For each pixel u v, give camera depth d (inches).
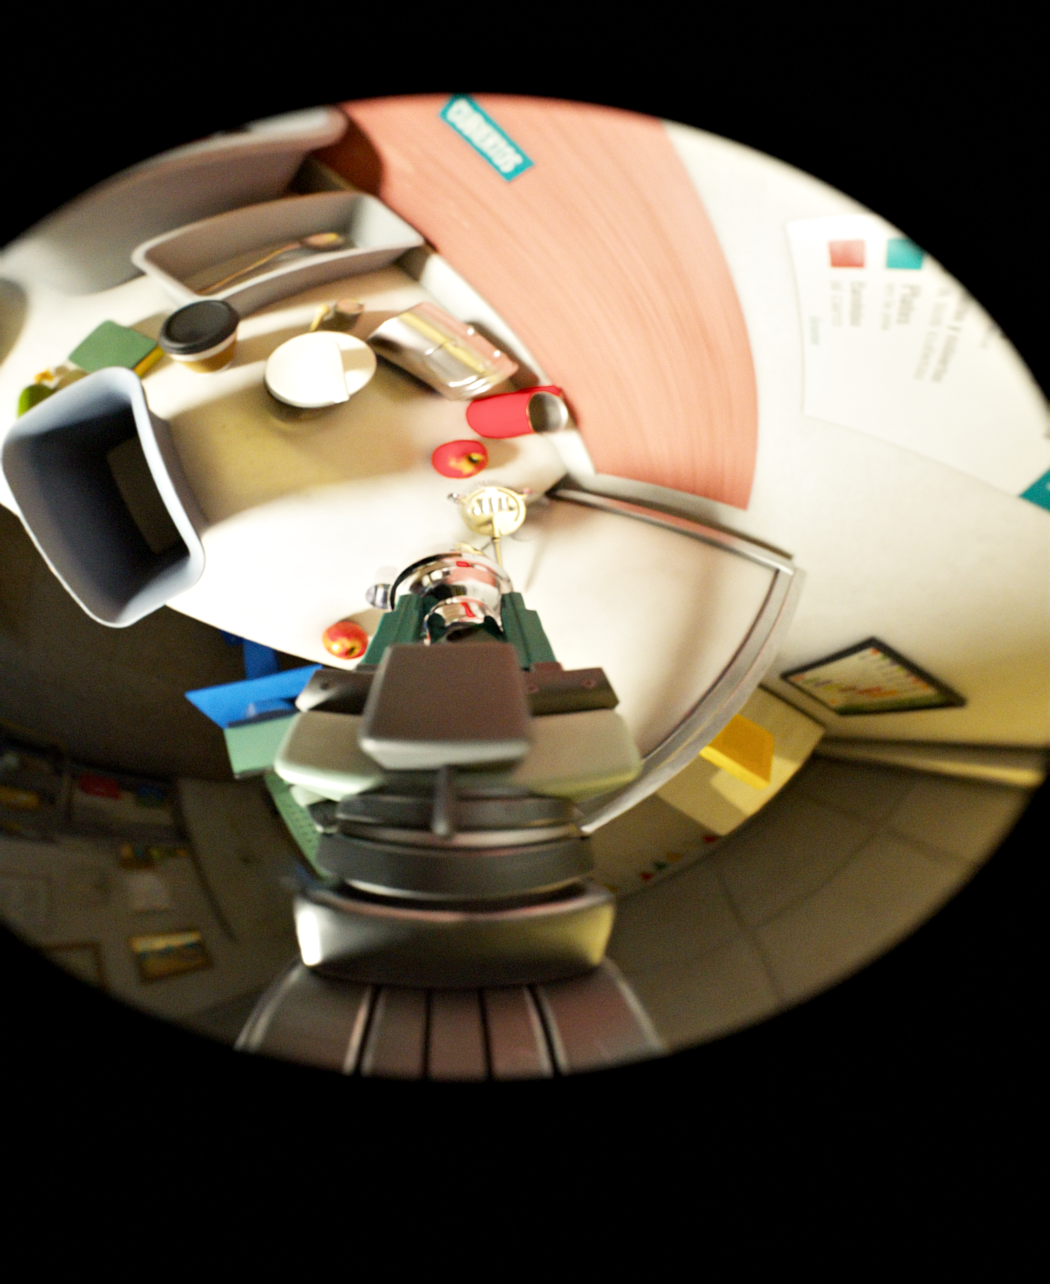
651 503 16.50
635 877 17.17
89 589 3.43
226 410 6.36
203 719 45.03
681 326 3.16
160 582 5.38
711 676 8.68
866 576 4.36
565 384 10.61
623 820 31.75
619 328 4.94
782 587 7.82
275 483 9.74
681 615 11.00
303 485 10.54
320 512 11.74
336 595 14.61
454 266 3.49
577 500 17.92
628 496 17.68
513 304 5.71
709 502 12.10
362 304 4.48
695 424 7.91
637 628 11.93
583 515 17.46
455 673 2.37
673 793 20.38
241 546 10.29
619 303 3.46
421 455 12.74
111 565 4.57
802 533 7.49
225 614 11.23
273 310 3.61
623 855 24.05
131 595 4.96
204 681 42.43
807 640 11.40
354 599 15.40
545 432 11.58
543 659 4.06
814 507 5.78
